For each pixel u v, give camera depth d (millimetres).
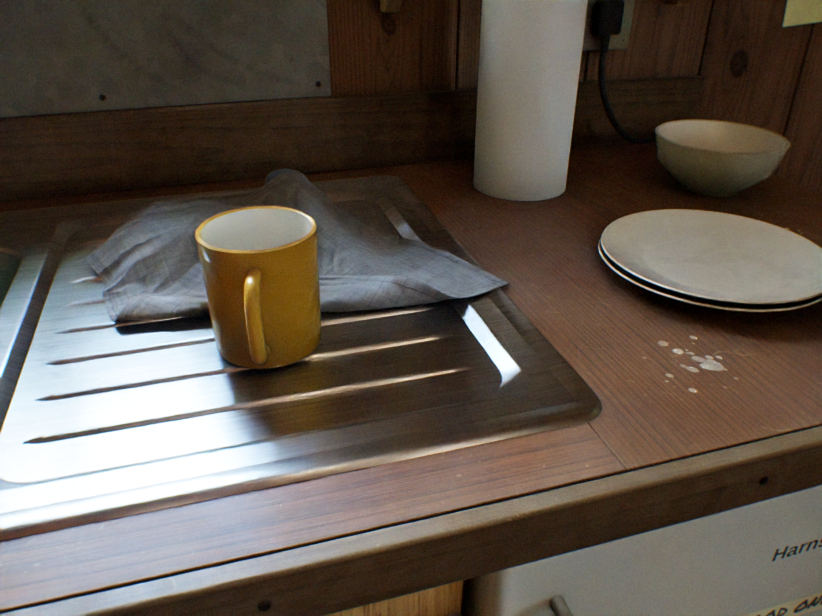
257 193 718
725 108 1001
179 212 644
